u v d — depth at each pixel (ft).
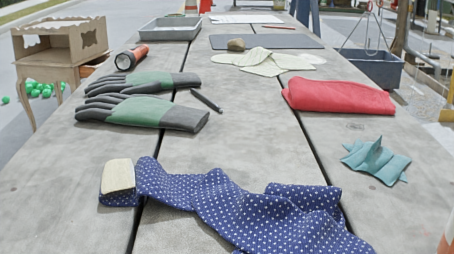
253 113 2.156
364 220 1.268
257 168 1.608
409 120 2.064
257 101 2.330
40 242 1.154
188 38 3.957
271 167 1.614
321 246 1.107
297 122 2.044
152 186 1.340
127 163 1.549
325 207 1.261
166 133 1.924
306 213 1.259
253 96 2.411
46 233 1.199
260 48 3.241
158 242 1.188
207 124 2.022
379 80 9.960
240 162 1.655
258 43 3.797
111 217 1.296
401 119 2.077
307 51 3.559
